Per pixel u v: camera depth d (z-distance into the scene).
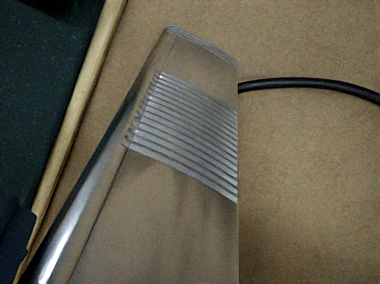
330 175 0.180
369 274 0.201
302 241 0.196
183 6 0.155
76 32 0.146
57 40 0.148
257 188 0.186
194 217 0.073
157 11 0.157
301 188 0.184
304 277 0.205
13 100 0.159
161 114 0.098
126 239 0.062
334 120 0.169
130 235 0.063
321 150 0.175
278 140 0.175
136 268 0.058
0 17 0.146
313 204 0.187
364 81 0.162
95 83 0.166
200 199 0.078
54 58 0.151
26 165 0.171
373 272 0.200
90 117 0.178
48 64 0.152
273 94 0.167
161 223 0.068
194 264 0.064
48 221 0.203
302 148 0.176
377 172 0.178
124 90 0.171
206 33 0.158
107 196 0.068
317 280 0.205
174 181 0.078
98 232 0.061
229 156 0.098
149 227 0.066
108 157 0.076
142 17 0.158
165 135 0.091
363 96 0.161
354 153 0.175
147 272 0.059
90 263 0.056
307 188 0.184
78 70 0.154
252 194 0.187
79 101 0.164
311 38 0.156
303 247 0.198
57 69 0.152
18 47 0.150
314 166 0.179
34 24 0.146
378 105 0.165
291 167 0.180
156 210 0.070
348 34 0.155
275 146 0.176
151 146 0.085
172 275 0.061
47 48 0.149
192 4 0.154
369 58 0.158
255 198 0.188
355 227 0.190
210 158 0.092
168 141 0.089
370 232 0.191
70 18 0.144
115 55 0.165
